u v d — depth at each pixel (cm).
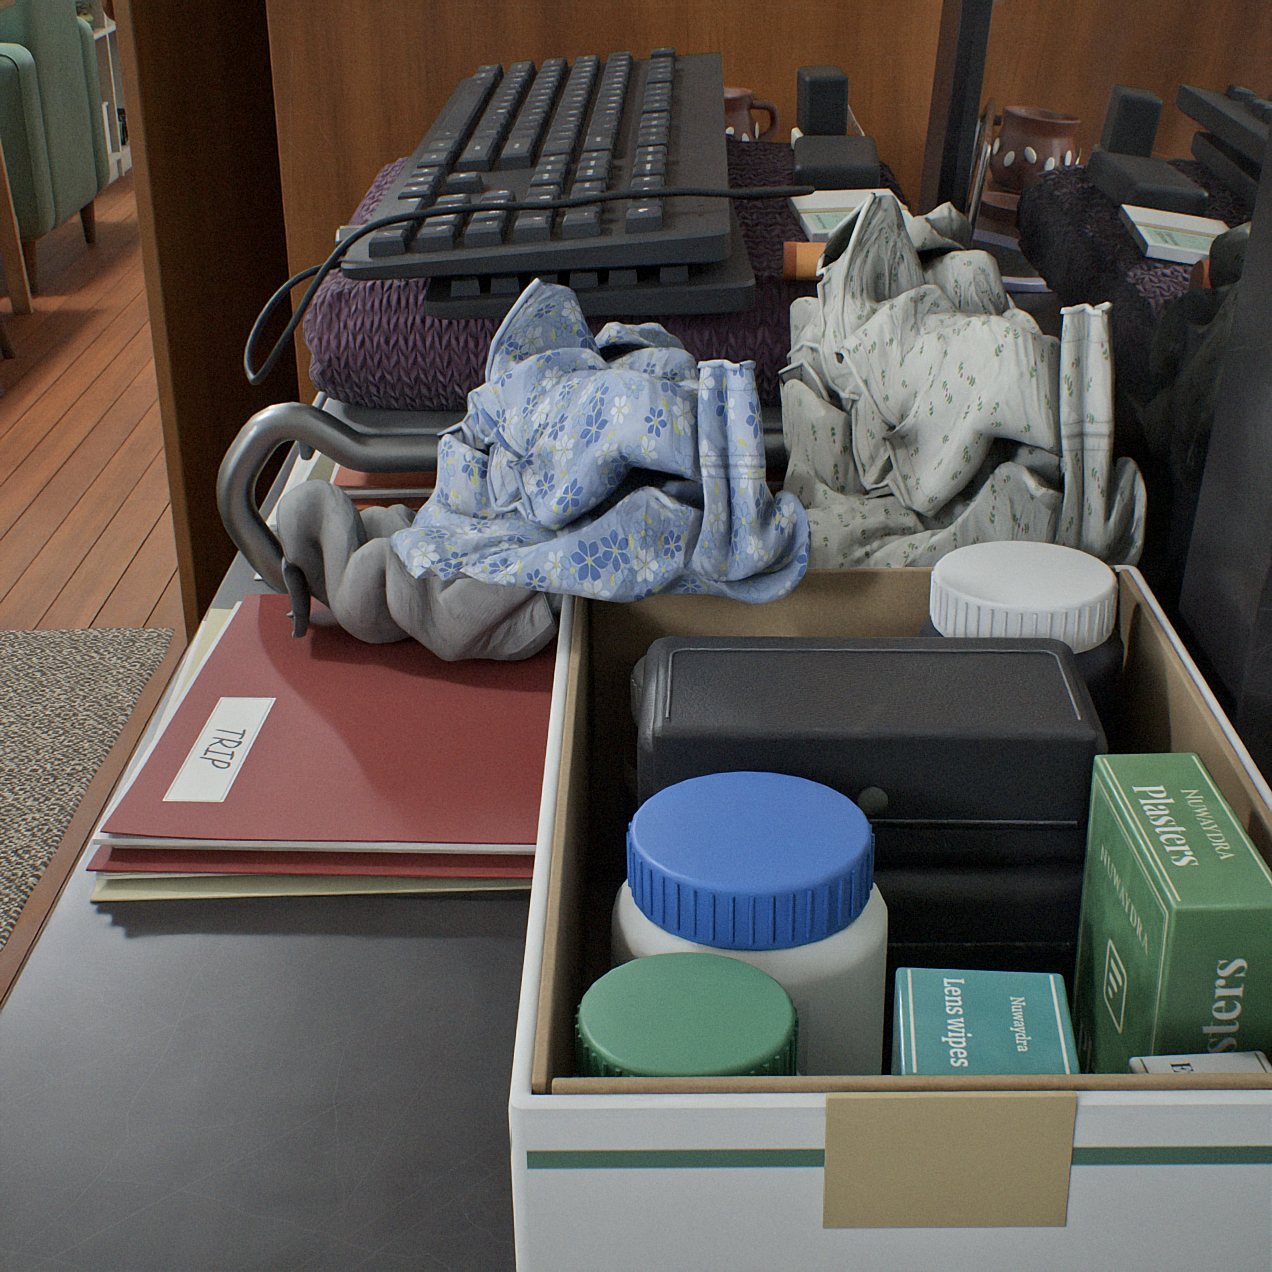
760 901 43.9
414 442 86.6
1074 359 63.1
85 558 329.0
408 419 89.1
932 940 51.9
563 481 59.0
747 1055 39.8
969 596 57.3
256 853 68.9
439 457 67.3
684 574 57.6
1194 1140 38.3
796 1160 38.6
